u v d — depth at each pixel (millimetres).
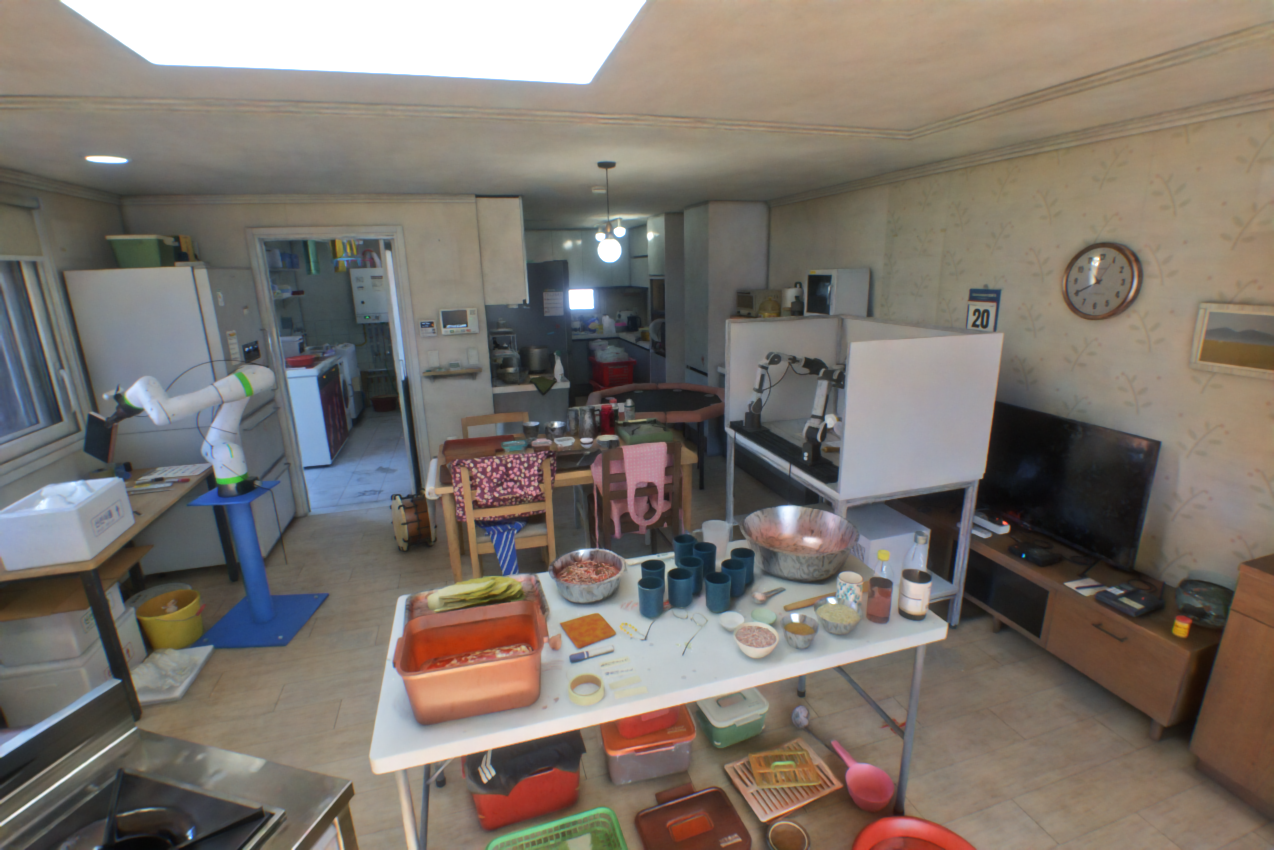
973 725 2242
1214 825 1784
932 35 1421
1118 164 2378
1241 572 1792
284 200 3856
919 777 2021
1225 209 2044
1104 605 2222
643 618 1737
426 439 4510
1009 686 2443
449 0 1048
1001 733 2197
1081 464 2490
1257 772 1784
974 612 2976
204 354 3259
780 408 3585
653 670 1510
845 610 1670
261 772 1193
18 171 2675
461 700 1334
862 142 2696
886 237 3763
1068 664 2561
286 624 2993
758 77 1734
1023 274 2856
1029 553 2575
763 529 2163
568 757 1849
